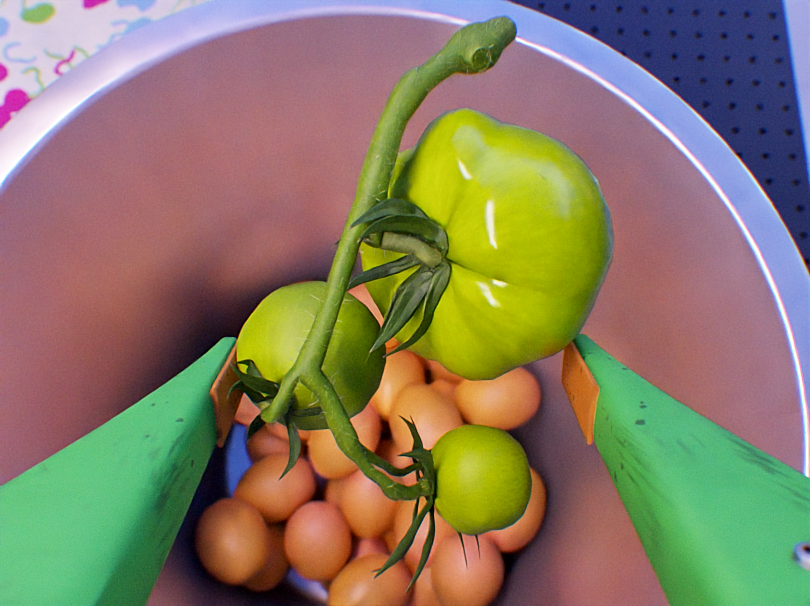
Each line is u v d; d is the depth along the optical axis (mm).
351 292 461
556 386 444
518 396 440
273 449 483
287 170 355
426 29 269
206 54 263
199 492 488
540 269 124
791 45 667
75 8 650
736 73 653
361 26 269
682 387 301
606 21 665
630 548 321
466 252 125
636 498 109
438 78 130
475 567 398
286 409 127
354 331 141
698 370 288
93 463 106
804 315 236
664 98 257
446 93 301
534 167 125
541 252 123
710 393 281
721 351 271
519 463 143
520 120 300
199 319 429
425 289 134
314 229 423
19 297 266
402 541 139
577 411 141
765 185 623
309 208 397
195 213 346
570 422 431
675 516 96
